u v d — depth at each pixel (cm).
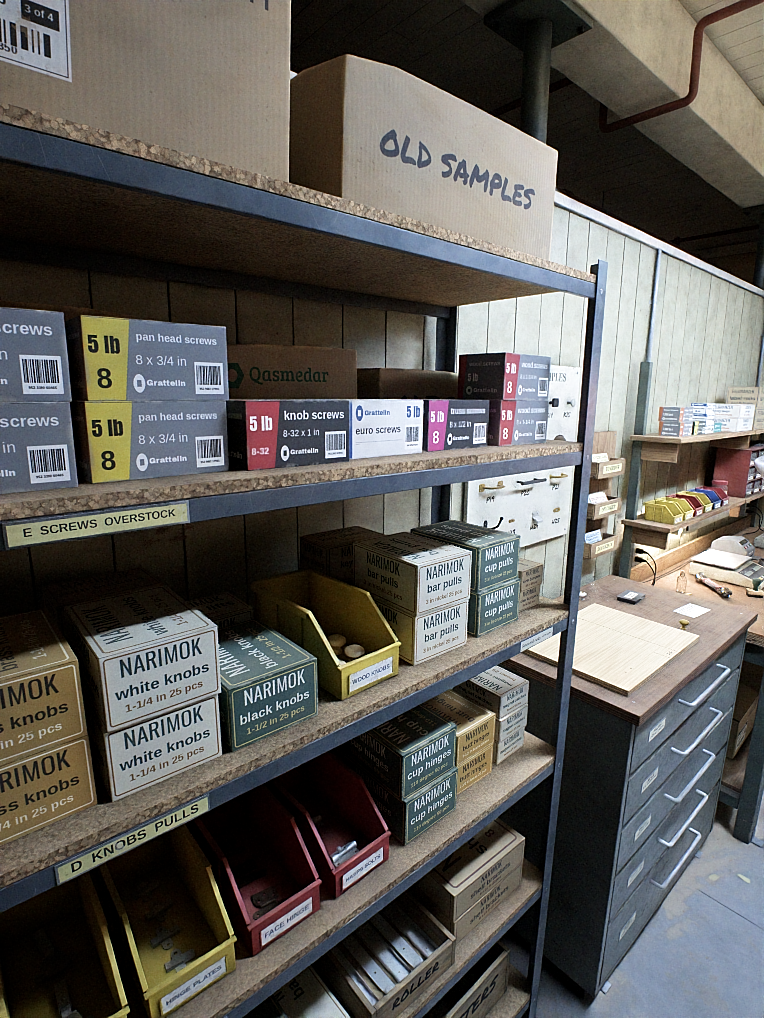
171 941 84.0
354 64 68.9
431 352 147.1
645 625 177.8
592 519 208.3
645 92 200.3
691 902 188.0
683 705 158.2
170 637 64.9
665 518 226.7
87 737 61.4
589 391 112.5
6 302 64.2
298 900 86.8
